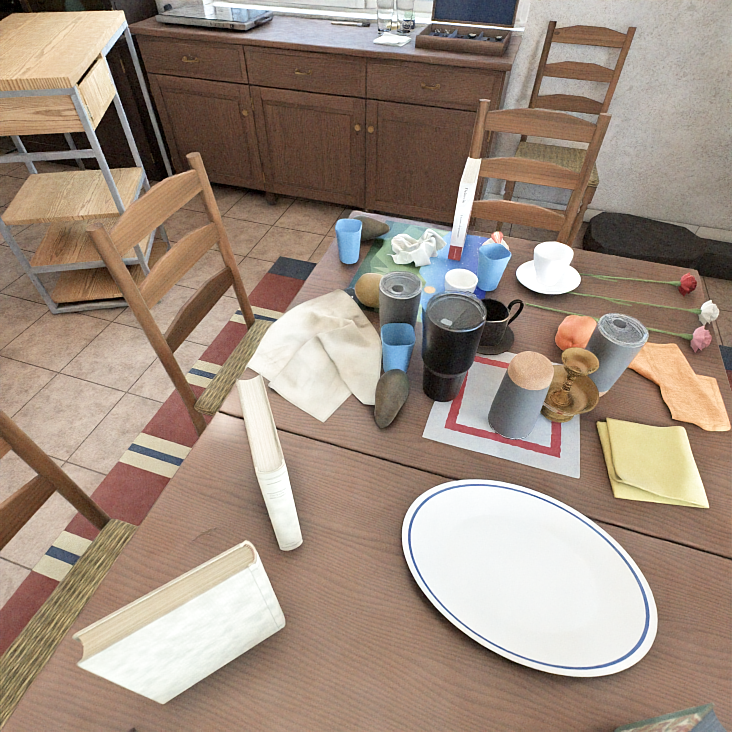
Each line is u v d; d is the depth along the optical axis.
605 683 0.589
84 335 2.111
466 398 0.903
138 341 2.087
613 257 1.236
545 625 0.628
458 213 1.126
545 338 1.021
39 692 0.579
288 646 0.615
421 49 2.111
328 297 1.109
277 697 0.577
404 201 2.595
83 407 1.832
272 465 0.544
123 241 0.964
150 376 1.945
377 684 0.587
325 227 2.758
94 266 2.065
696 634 0.628
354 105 2.310
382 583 0.670
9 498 0.832
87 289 2.237
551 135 1.405
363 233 1.241
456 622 0.614
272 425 0.583
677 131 2.373
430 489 0.744
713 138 2.346
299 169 2.654
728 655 0.611
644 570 0.685
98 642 0.411
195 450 0.819
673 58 2.180
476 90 2.094
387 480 0.782
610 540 0.691
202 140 2.720
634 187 2.618
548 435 0.846
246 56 2.308
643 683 0.590
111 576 0.673
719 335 2.143
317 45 2.154
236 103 2.496
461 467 0.800
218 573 0.452
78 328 2.142
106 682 0.586
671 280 1.169
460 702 0.575
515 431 0.818
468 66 2.024
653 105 2.328
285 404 0.891
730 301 2.313
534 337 1.023
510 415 0.796
